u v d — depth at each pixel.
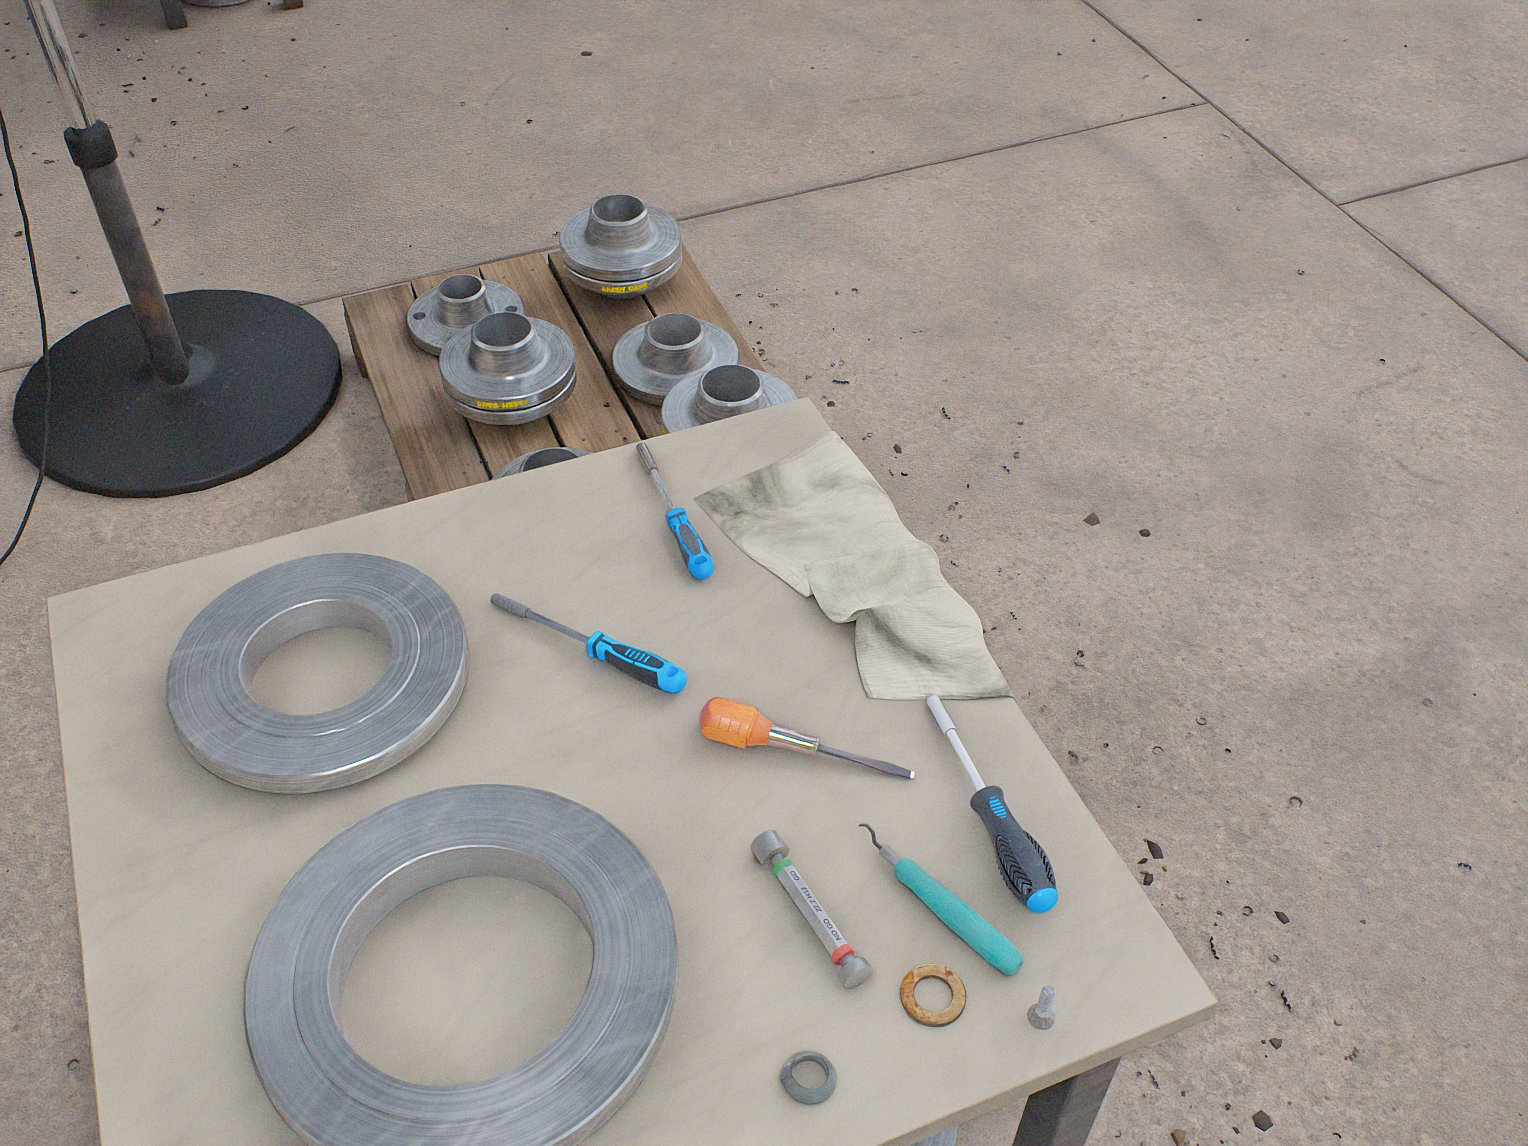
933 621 1.178
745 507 1.292
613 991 0.929
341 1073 0.890
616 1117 0.913
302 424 2.219
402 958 0.987
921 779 1.092
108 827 1.058
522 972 0.981
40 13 1.809
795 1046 0.946
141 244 2.067
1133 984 0.977
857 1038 0.950
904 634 1.180
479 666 1.165
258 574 1.190
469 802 1.030
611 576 1.234
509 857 1.010
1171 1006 0.966
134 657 1.170
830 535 1.257
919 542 1.237
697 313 2.268
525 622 1.198
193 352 2.259
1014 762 1.103
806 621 1.200
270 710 1.091
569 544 1.260
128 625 1.193
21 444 2.186
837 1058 0.940
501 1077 0.889
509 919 1.008
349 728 1.082
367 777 1.075
